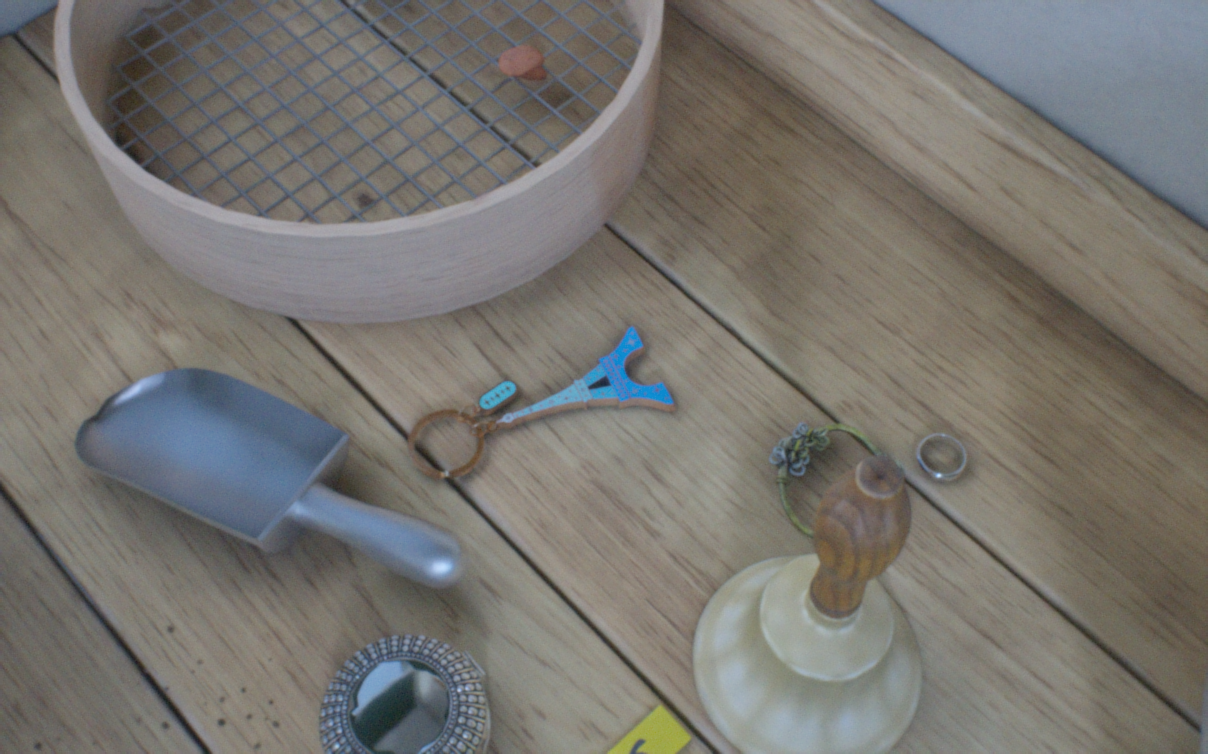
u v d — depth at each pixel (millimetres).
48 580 500
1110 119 513
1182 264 500
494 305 564
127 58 632
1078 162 521
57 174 600
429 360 549
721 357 550
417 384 544
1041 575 501
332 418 535
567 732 470
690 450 528
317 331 557
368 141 591
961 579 500
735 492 518
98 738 469
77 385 543
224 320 560
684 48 640
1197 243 500
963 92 539
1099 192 513
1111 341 554
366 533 481
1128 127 509
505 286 564
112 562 503
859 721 454
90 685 479
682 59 636
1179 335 525
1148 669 482
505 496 517
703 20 639
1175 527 511
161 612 493
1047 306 563
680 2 644
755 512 514
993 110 534
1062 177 520
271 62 635
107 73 610
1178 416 536
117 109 620
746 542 507
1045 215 541
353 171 584
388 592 497
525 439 530
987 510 514
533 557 506
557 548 506
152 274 572
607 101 623
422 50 640
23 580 500
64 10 568
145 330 557
